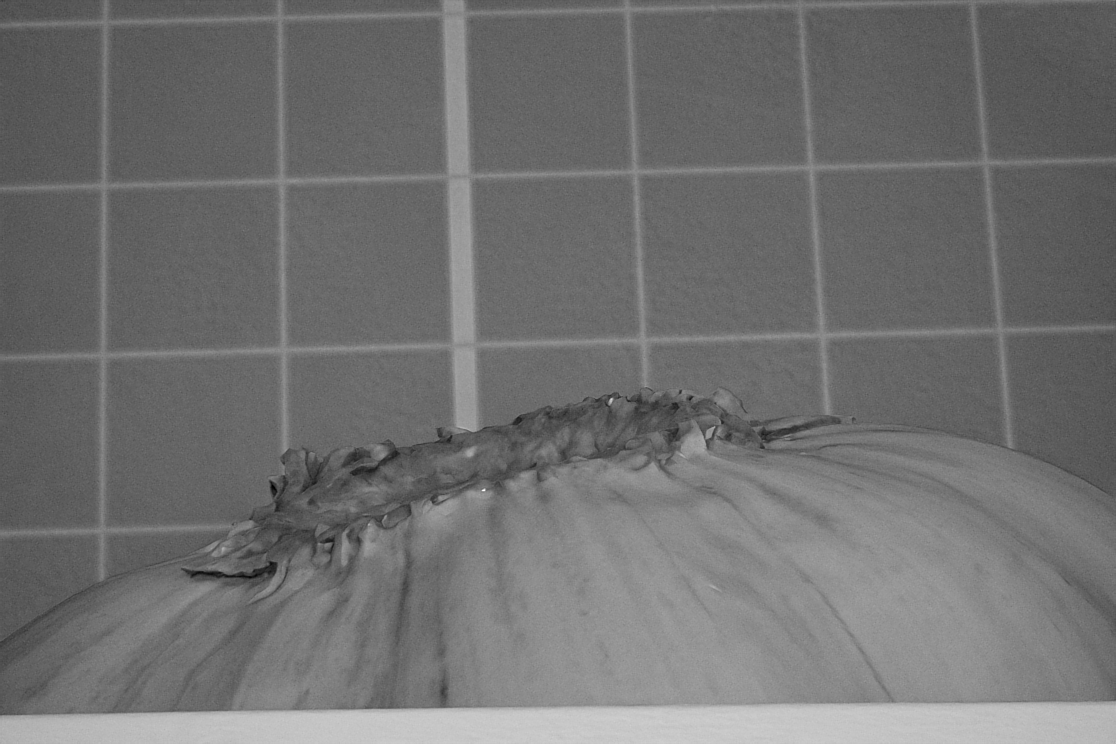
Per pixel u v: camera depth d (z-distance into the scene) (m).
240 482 0.183
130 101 0.191
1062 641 0.132
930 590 0.131
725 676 0.124
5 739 0.074
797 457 0.140
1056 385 0.186
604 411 0.151
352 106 0.191
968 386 0.186
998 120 0.191
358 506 0.151
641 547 0.130
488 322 0.187
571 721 0.074
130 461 0.184
